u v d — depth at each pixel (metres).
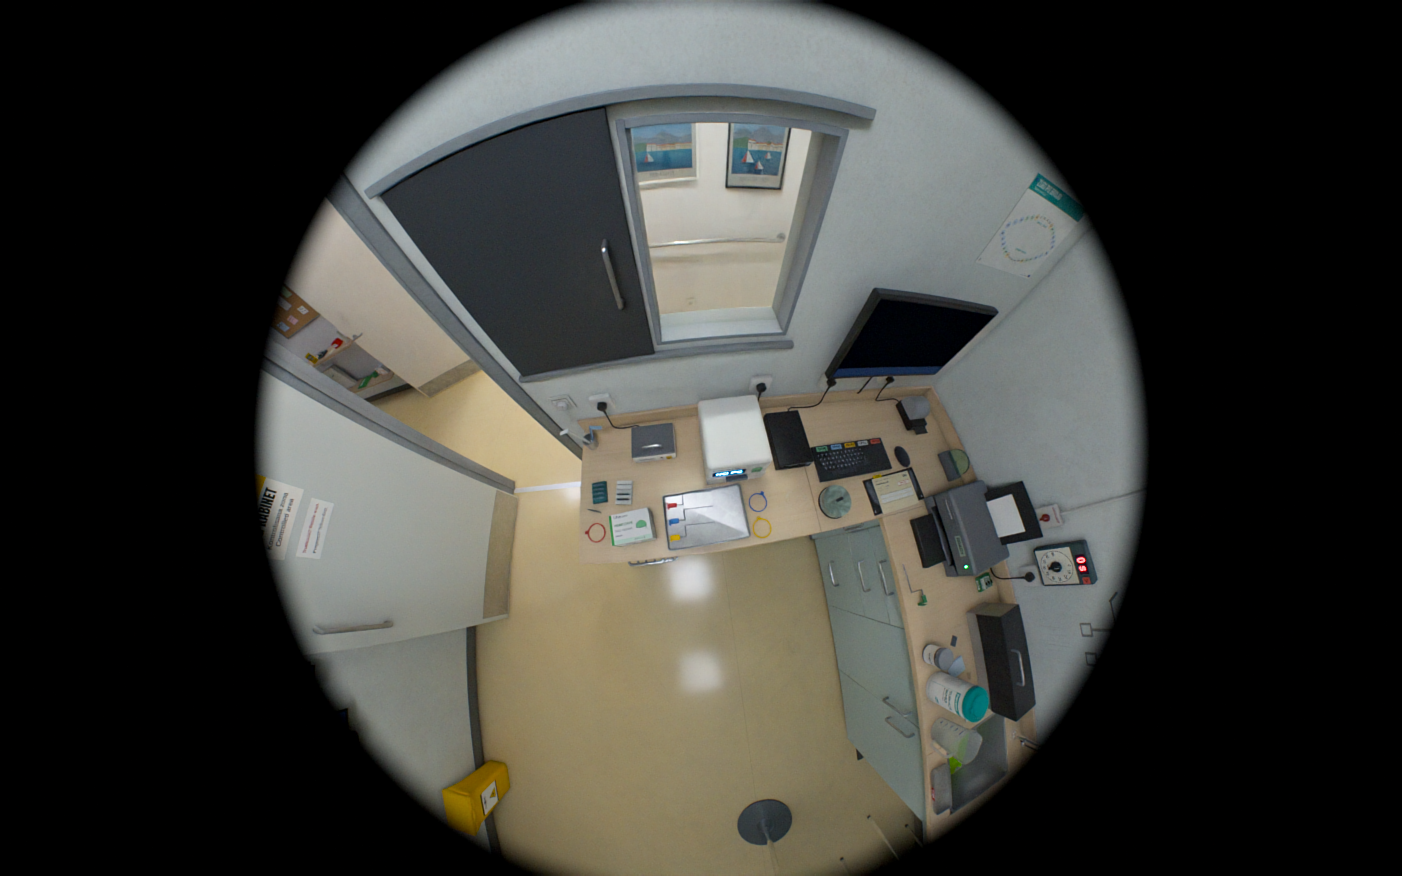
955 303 0.494
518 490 1.841
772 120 0.259
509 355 0.605
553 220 0.349
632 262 0.457
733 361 0.807
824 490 0.905
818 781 1.004
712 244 1.770
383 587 0.680
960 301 0.500
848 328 0.708
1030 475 0.619
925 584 0.763
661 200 1.422
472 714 1.081
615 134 0.261
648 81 0.204
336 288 0.981
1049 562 0.508
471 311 0.458
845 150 0.293
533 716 1.175
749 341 0.732
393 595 0.716
